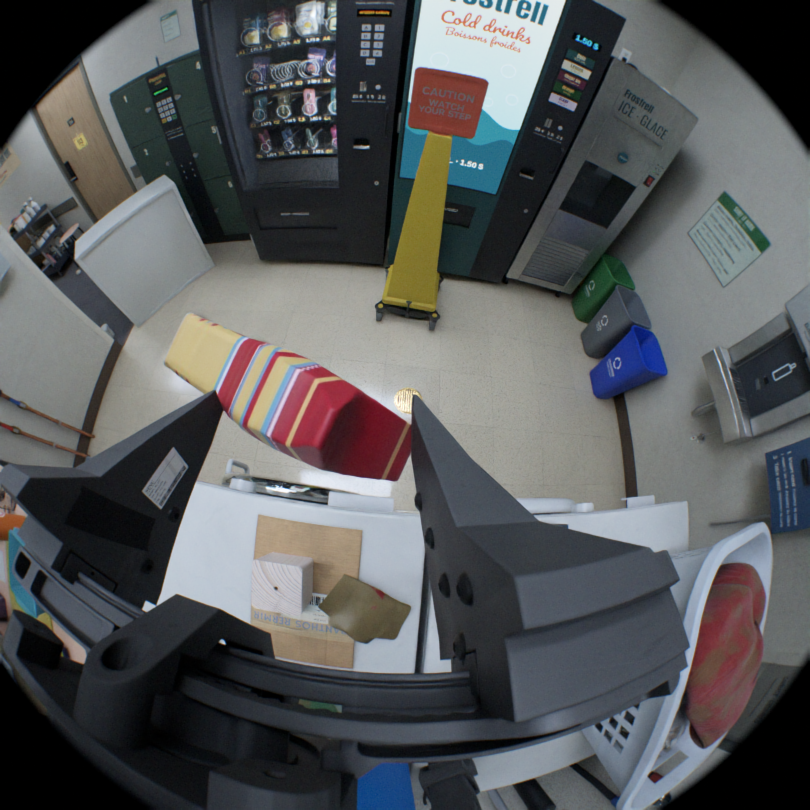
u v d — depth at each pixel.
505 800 0.184
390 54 0.542
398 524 0.408
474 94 0.572
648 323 1.296
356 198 1.254
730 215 0.574
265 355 0.090
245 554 0.362
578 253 1.447
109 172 1.114
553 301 1.880
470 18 0.360
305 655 0.312
